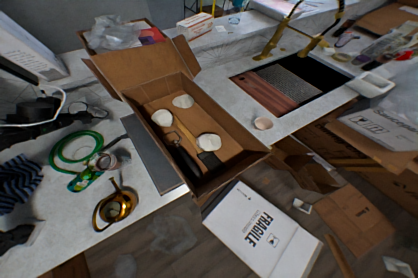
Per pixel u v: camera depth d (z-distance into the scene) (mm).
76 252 449
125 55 509
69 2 1164
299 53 780
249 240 769
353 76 928
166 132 335
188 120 353
